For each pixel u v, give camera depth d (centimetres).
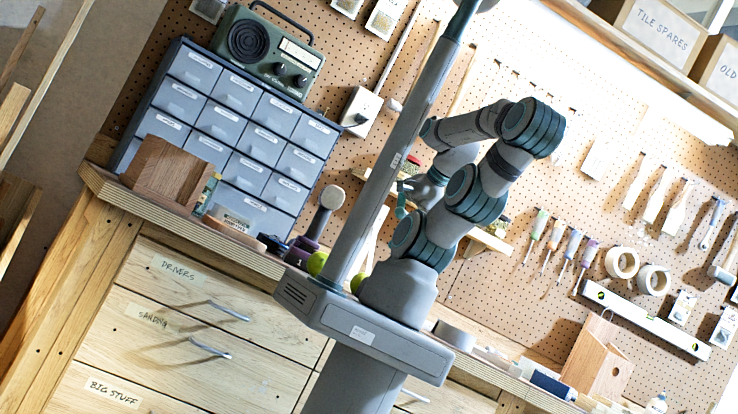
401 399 240.5
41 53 260.1
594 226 329.1
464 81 298.7
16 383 207.8
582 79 320.3
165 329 216.1
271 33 265.6
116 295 211.3
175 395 218.9
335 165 291.4
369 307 198.6
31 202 246.6
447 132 213.7
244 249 218.0
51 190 265.1
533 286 323.0
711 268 344.5
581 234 322.5
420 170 302.2
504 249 303.7
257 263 219.6
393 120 296.7
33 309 253.9
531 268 321.8
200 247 218.9
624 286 336.7
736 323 351.5
